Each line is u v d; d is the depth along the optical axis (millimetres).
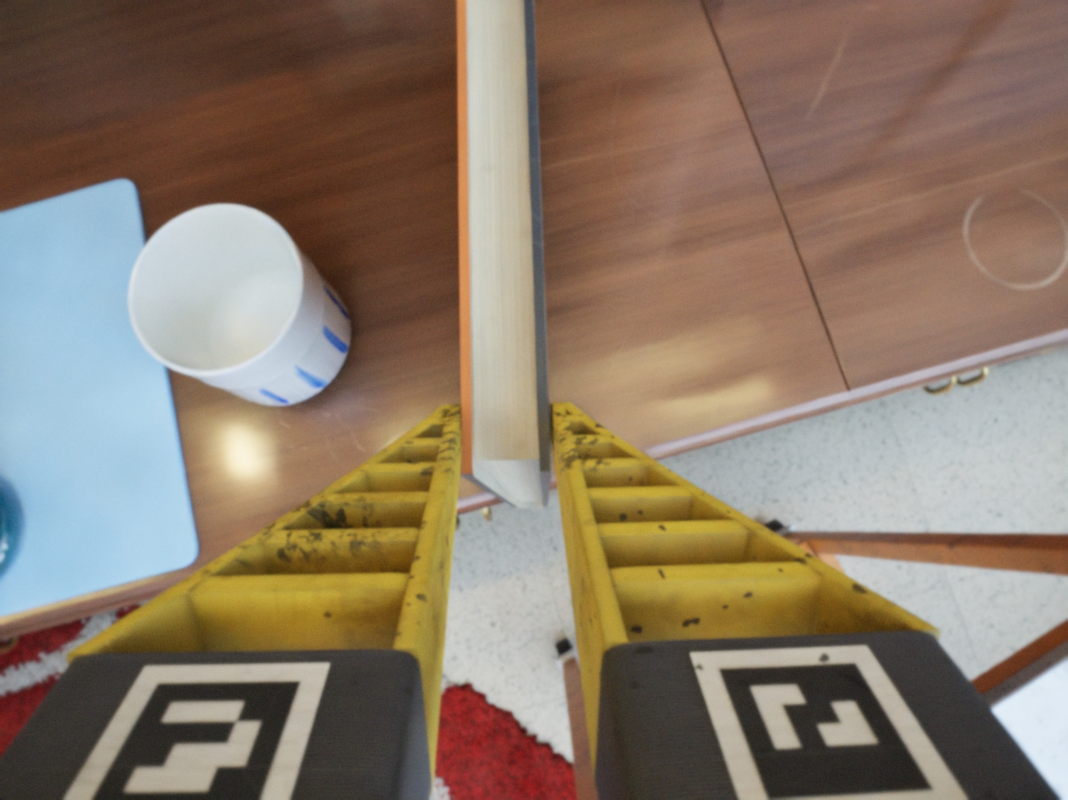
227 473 371
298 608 78
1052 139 395
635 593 79
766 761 55
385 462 113
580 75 411
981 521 1168
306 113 411
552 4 421
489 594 1168
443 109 409
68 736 57
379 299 387
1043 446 1189
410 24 421
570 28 417
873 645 67
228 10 427
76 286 390
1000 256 382
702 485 1193
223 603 77
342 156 405
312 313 311
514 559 1178
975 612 1140
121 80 419
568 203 395
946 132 398
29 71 423
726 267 385
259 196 402
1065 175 391
